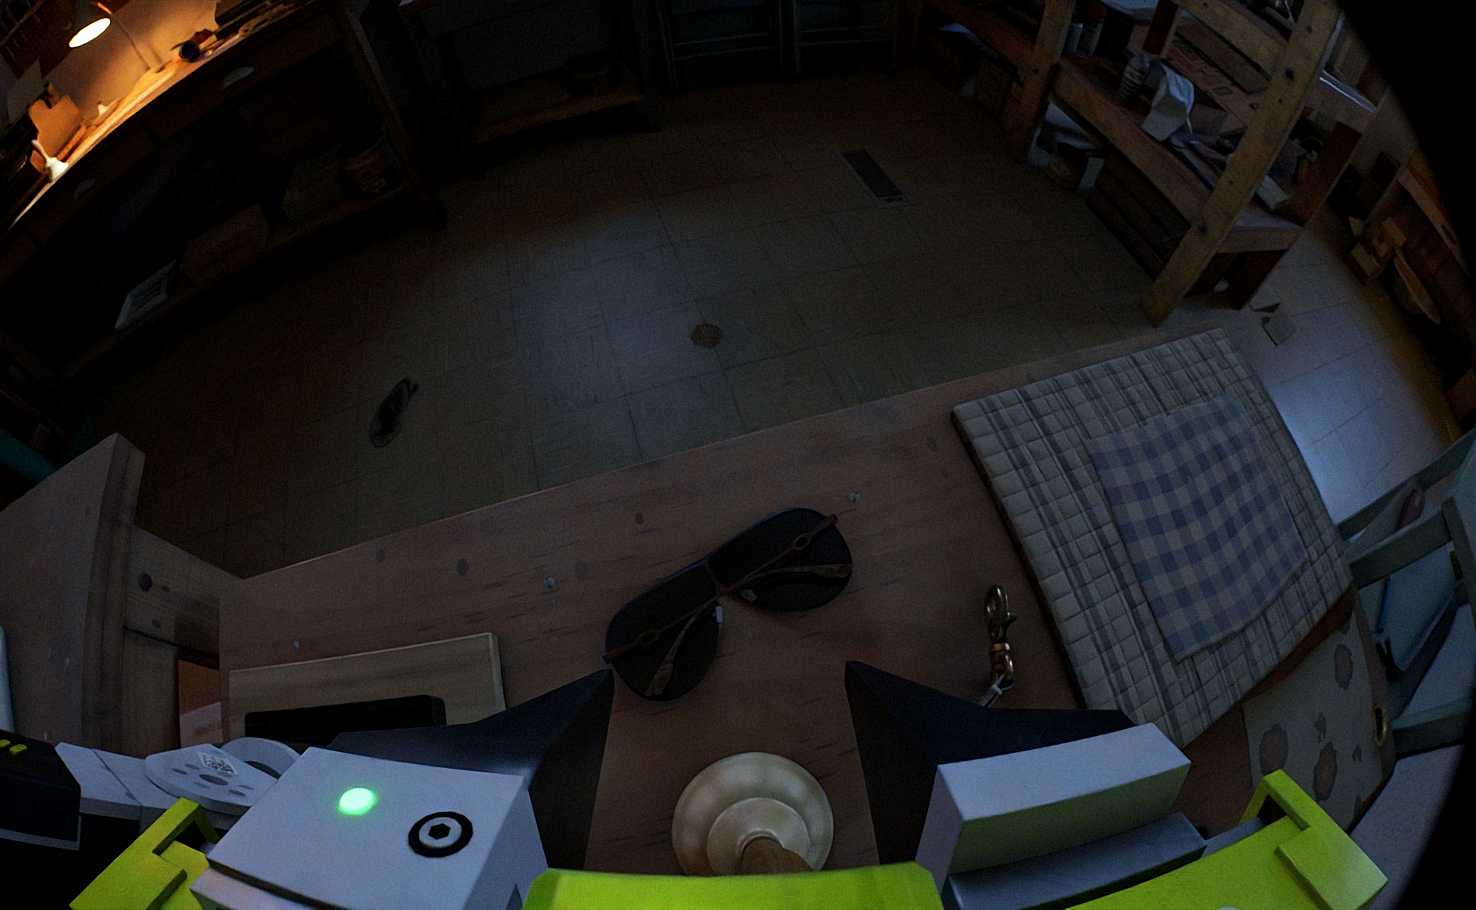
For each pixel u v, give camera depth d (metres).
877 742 0.096
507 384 1.344
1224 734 0.234
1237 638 0.246
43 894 0.068
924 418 0.346
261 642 0.331
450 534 0.348
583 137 1.777
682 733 0.287
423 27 1.188
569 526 0.342
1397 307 1.186
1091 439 0.313
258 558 1.231
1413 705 0.202
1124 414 0.319
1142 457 0.304
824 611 0.305
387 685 0.300
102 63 0.963
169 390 1.557
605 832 0.269
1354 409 1.035
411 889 0.050
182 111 0.931
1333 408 1.052
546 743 0.084
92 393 1.672
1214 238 0.903
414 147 1.408
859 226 1.456
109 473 0.290
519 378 1.347
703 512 0.336
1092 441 0.313
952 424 0.342
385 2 1.275
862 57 1.923
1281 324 1.162
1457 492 0.132
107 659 0.254
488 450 1.273
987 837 0.055
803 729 0.281
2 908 0.053
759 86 1.840
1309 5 0.294
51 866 0.074
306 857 0.053
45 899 0.068
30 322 1.474
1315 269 1.304
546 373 1.344
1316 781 0.196
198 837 0.067
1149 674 0.251
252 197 1.439
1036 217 1.439
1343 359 1.117
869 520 0.323
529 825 0.071
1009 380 0.351
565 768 0.089
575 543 0.337
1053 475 0.308
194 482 1.363
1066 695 0.267
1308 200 0.787
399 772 0.071
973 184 1.515
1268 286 1.205
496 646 0.311
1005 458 0.316
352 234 1.720
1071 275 1.332
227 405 1.467
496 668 0.302
